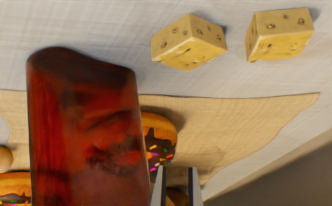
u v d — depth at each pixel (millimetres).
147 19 376
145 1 356
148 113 515
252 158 713
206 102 521
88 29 380
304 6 382
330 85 517
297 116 585
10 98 465
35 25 368
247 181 883
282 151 698
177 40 375
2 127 527
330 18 401
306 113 580
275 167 814
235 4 371
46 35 382
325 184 712
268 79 489
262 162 735
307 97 531
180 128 578
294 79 495
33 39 385
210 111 544
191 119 558
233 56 441
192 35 366
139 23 380
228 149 665
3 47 390
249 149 672
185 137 607
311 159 739
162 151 520
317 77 497
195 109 534
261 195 845
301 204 756
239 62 452
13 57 405
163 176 268
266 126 600
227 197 939
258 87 503
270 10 382
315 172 731
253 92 513
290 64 466
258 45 384
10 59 407
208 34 380
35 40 386
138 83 468
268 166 831
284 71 477
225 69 461
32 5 347
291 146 682
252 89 506
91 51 409
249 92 512
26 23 365
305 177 750
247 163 732
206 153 669
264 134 623
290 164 781
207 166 723
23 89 456
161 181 264
